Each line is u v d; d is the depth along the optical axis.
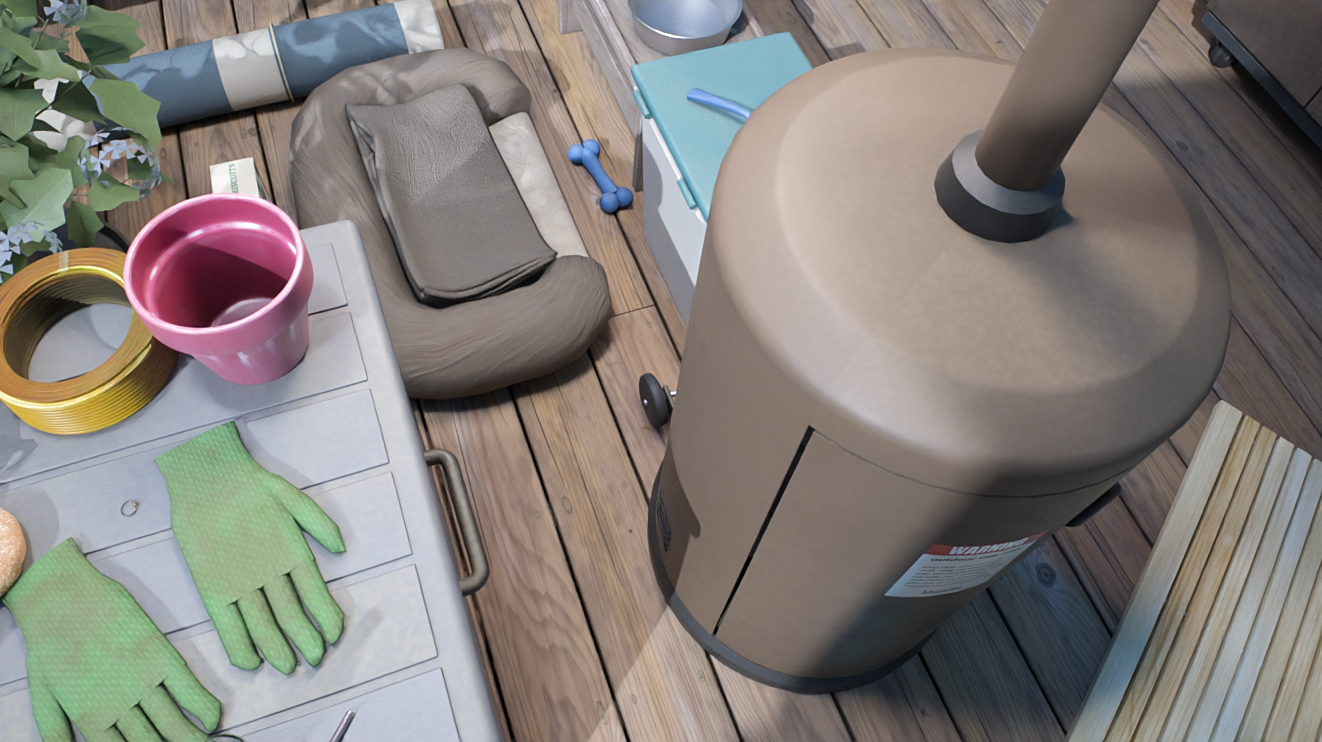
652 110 1.345
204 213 0.779
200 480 0.760
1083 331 0.689
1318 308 1.703
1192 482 1.472
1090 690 1.299
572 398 1.498
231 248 0.810
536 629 1.307
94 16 1.137
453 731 0.688
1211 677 1.314
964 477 0.683
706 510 1.014
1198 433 1.544
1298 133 1.951
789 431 0.752
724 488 0.934
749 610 1.105
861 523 0.798
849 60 0.857
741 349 0.750
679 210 1.391
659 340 1.566
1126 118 1.925
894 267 0.706
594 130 1.805
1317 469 1.499
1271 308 1.693
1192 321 0.710
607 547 1.373
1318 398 1.597
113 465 0.775
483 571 0.928
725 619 1.184
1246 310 1.686
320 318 0.865
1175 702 1.295
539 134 1.789
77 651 0.683
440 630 0.727
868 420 0.676
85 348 0.830
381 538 0.759
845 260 0.710
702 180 1.276
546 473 1.427
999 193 0.696
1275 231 1.795
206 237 0.792
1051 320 0.691
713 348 0.815
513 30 1.934
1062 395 0.666
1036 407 0.664
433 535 0.766
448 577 0.750
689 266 1.434
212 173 1.393
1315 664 1.331
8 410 0.793
